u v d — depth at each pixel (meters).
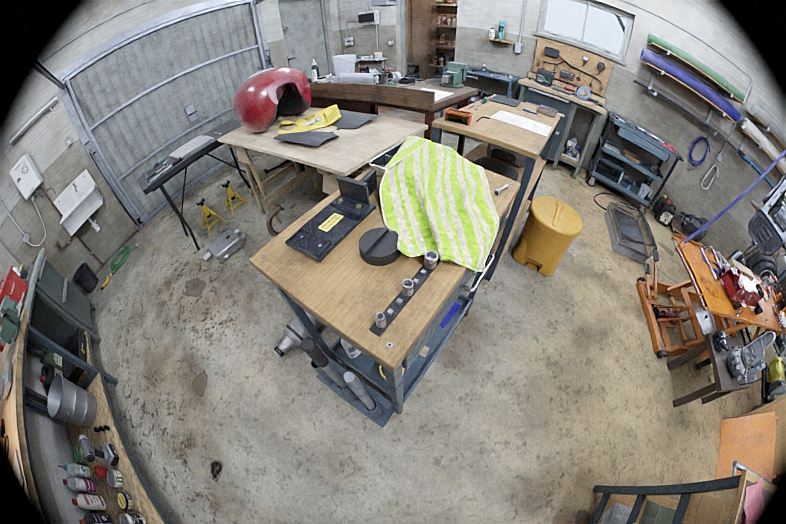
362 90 1.270
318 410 1.125
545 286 1.526
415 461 0.988
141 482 0.635
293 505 0.843
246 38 1.869
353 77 1.456
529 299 1.472
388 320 0.468
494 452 0.992
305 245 0.555
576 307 1.427
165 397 1.082
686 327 1.262
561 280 1.552
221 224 1.966
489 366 1.244
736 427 0.610
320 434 1.057
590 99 1.768
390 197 0.665
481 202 0.638
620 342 1.262
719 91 0.718
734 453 0.510
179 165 1.281
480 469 0.950
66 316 0.900
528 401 1.123
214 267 1.668
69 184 1.057
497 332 1.354
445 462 0.980
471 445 1.020
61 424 0.585
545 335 1.329
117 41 0.698
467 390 1.177
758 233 0.561
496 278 1.568
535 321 1.384
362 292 0.511
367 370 1.100
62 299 0.906
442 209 0.651
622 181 2.172
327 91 1.395
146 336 1.310
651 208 2.170
